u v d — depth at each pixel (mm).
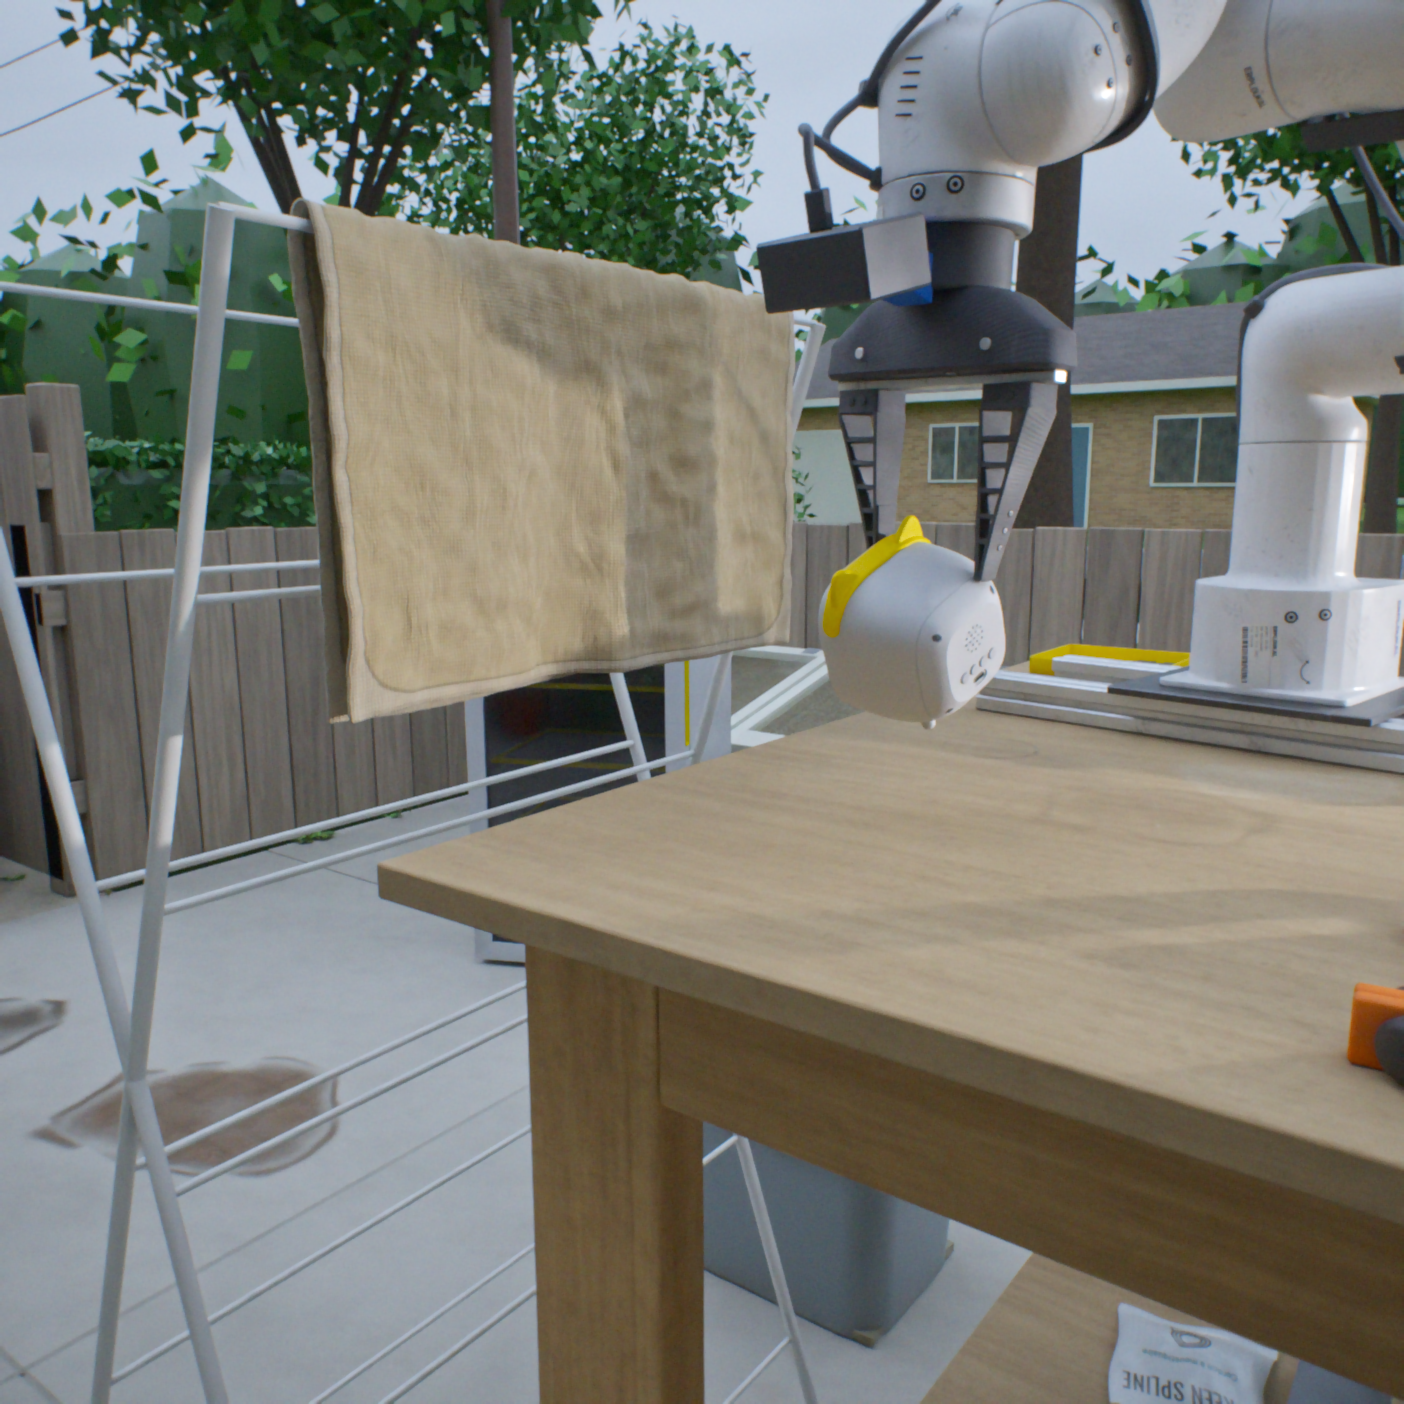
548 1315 644
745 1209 1541
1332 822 657
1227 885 556
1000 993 439
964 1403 1072
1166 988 444
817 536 3662
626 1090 582
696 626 978
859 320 634
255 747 3395
